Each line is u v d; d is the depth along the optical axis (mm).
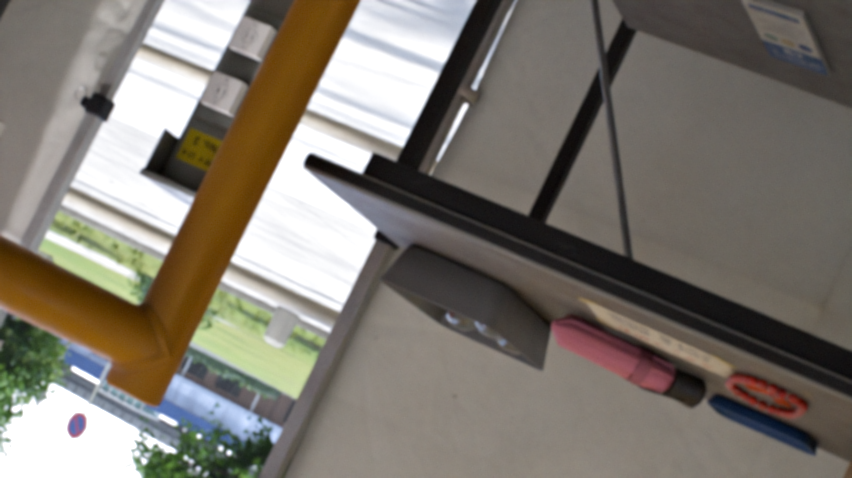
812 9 2302
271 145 2214
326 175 2307
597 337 2367
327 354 3048
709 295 2094
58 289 2077
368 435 3023
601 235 2996
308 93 2236
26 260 2055
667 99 3018
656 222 2971
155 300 2188
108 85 3378
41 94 3480
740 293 2874
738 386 2330
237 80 2999
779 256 2866
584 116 2798
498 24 3127
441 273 2494
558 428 2932
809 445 2460
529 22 3143
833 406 2085
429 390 3017
